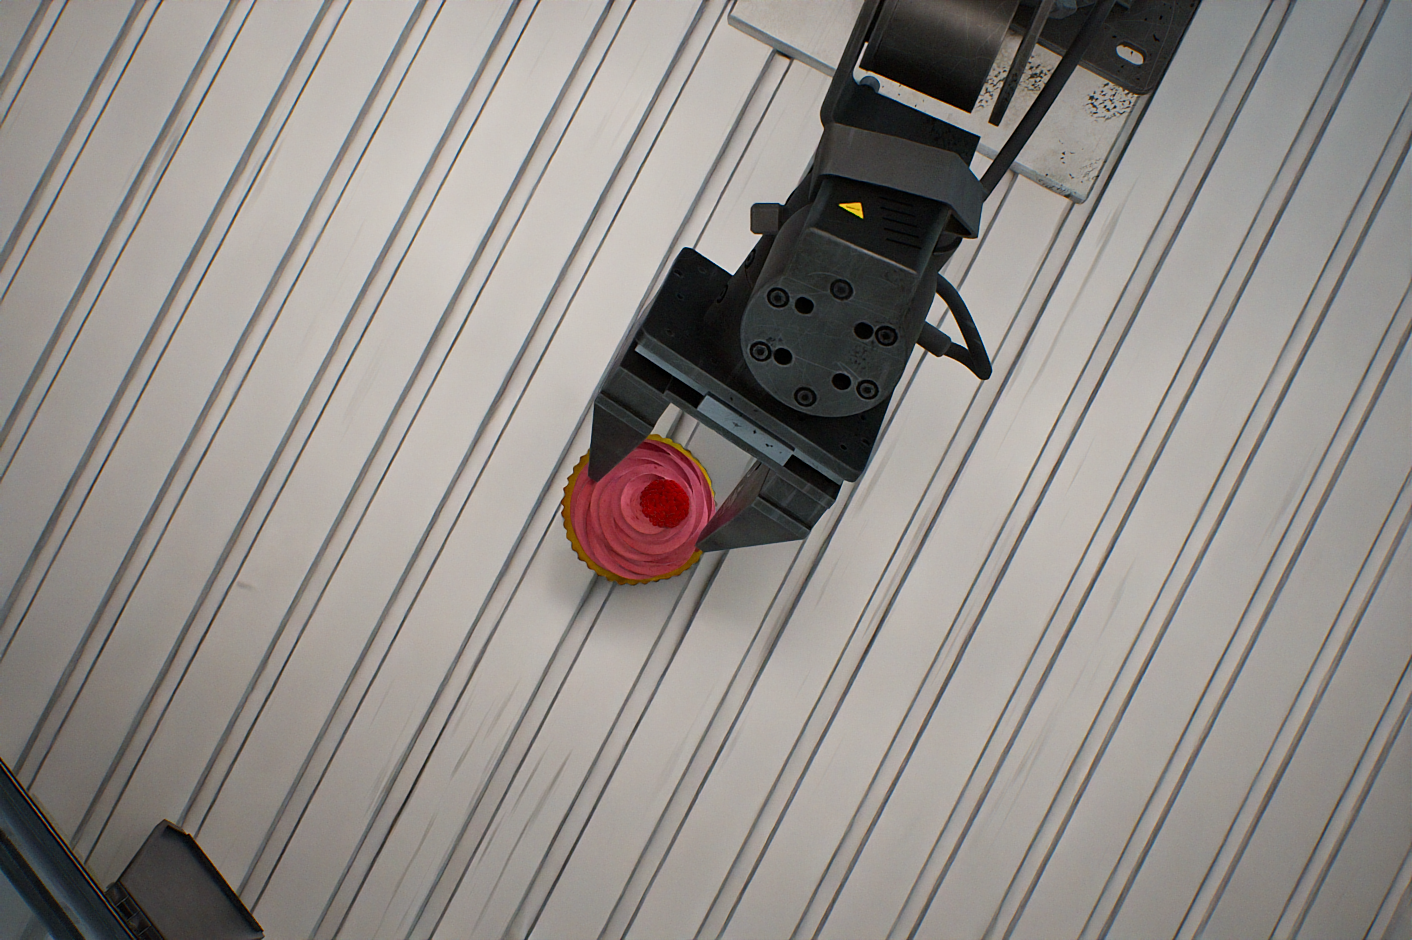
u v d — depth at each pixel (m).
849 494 1.474
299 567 1.460
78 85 1.472
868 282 1.124
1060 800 1.466
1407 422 1.464
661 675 1.458
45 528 1.461
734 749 1.455
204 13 1.474
